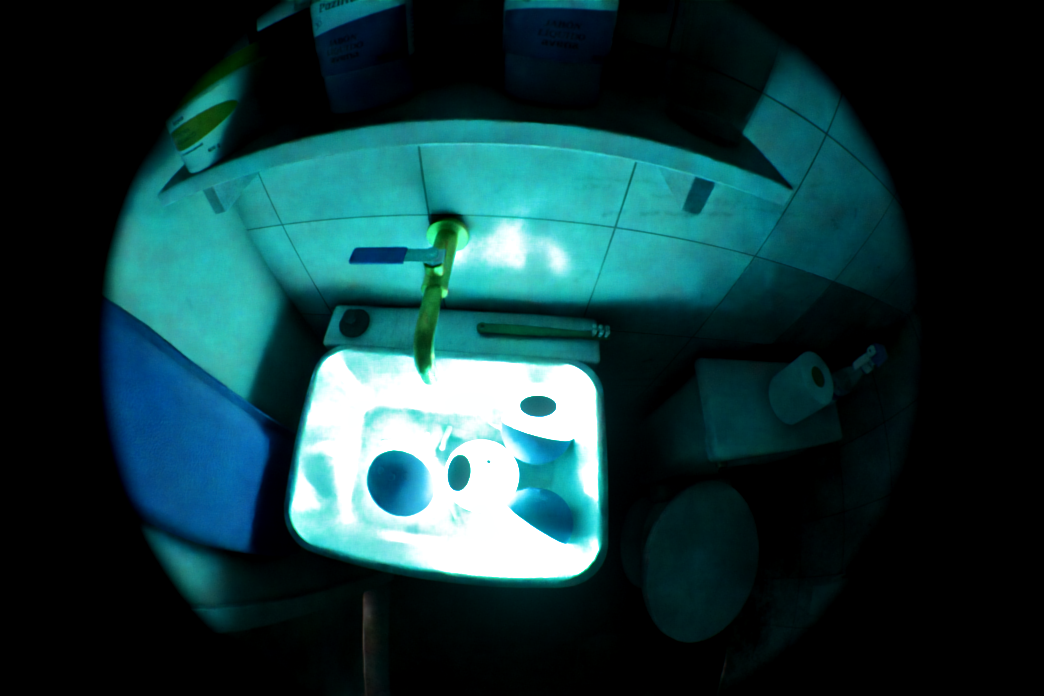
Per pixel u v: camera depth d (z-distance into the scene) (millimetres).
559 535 357
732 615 533
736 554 628
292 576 401
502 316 472
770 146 213
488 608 896
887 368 440
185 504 175
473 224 348
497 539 434
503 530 369
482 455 408
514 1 105
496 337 455
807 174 222
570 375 451
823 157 195
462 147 266
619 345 550
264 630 334
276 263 393
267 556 349
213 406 244
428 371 295
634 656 780
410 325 459
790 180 237
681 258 367
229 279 313
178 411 190
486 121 149
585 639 834
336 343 441
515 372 453
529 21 112
